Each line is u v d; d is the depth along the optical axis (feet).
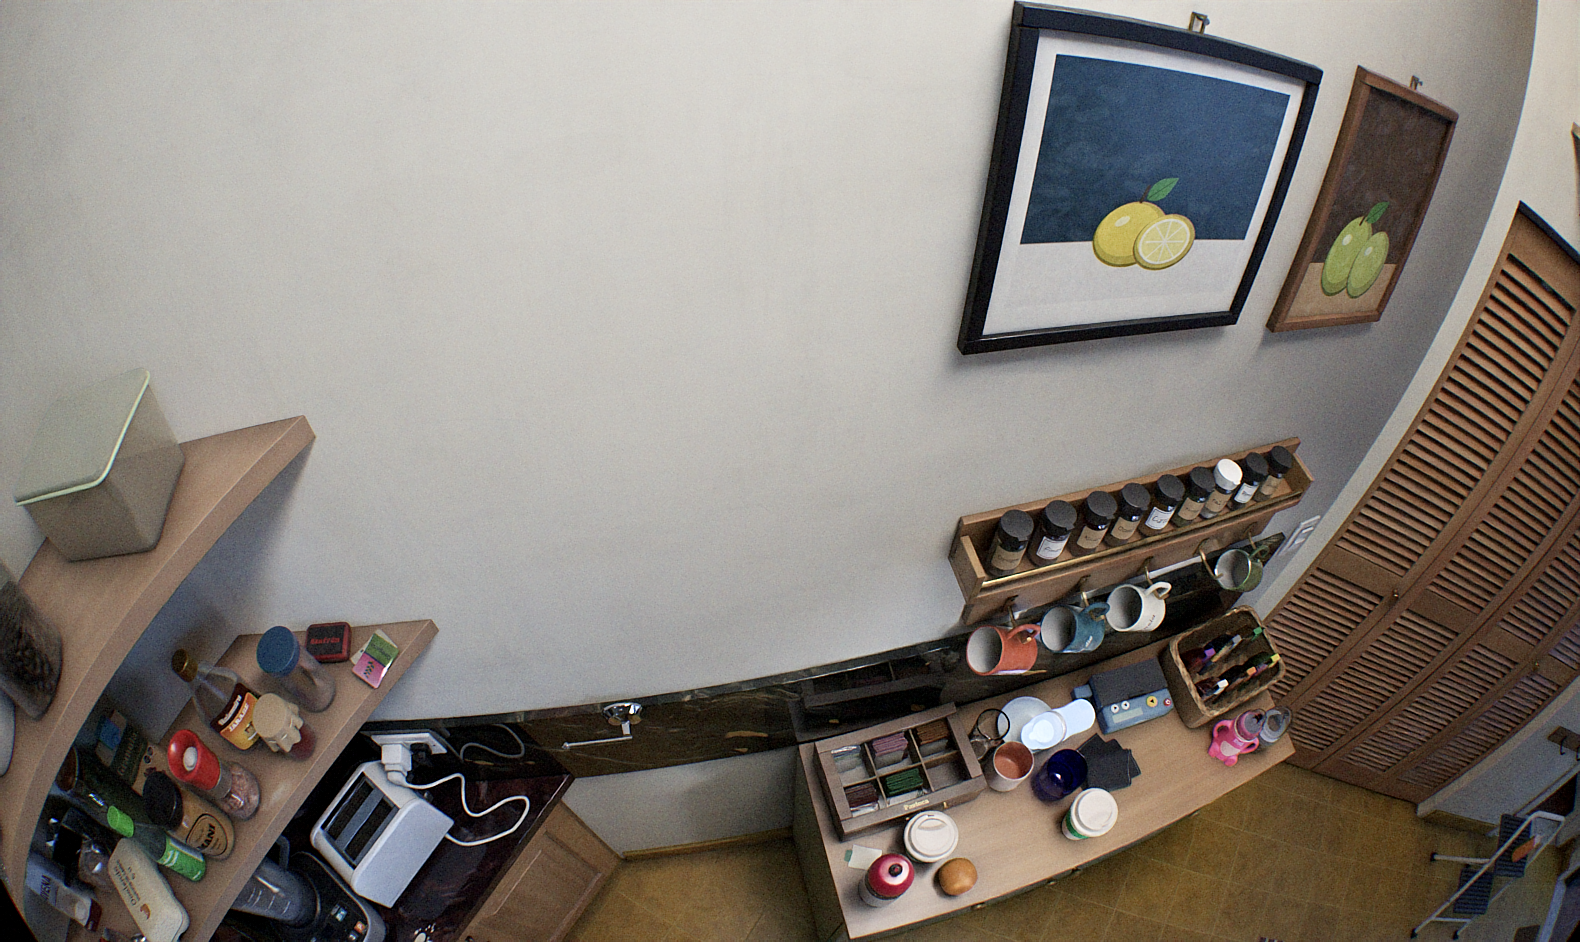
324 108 1.255
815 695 3.790
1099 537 2.998
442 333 1.790
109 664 1.197
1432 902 4.598
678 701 3.494
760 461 2.450
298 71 1.164
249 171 1.275
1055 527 2.867
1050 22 1.488
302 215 1.416
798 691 3.700
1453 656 4.383
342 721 2.297
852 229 1.888
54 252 1.079
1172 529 3.227
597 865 5.362
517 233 1.654
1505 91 1.794
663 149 1.602
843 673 3.660
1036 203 1.910
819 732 4.233
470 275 1.696
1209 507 3.192
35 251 1.027
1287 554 4.657
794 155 1.695
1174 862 5.959
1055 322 2.263
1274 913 5.279
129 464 1.635
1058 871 3.656
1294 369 2.883
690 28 1.402
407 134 1.381
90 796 1.337
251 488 1.687
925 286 2.081
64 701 1.008
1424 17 1.531
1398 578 4.406
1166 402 2.782
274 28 1.062
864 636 3.548
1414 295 2.748
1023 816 3.931
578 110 1.475
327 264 1.534
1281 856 5.760
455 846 3.534
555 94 1.431
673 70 1.466
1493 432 3.237
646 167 1.625
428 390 1.906
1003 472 2.830
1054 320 2.255
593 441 2.208
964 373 2.377
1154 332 2.374
